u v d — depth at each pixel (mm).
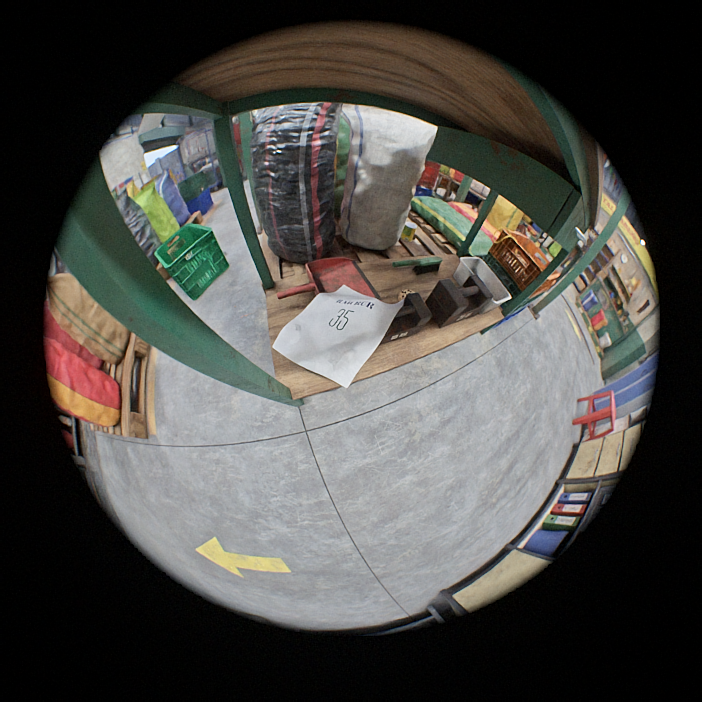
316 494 434
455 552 225
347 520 381
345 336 439
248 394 595
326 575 190
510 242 566
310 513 386
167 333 80
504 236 586
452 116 161
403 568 213
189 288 721
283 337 430
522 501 303
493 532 240
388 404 632
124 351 403
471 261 683
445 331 577
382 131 344
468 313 563
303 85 94
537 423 552
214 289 839
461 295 492
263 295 837
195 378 584
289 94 114
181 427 455
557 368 746
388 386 665
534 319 968
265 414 567
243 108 105
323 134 311
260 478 435
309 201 498
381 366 499
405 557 258
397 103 170
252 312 782
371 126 341
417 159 420
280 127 247
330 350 436
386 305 477
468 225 941
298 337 428
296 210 511
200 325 124
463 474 472
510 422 578
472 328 596
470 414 611
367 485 466
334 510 403
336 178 768
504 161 142
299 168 379
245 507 349
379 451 537
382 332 434
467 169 234
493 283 648
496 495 380
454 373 707
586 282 1624
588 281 1466
